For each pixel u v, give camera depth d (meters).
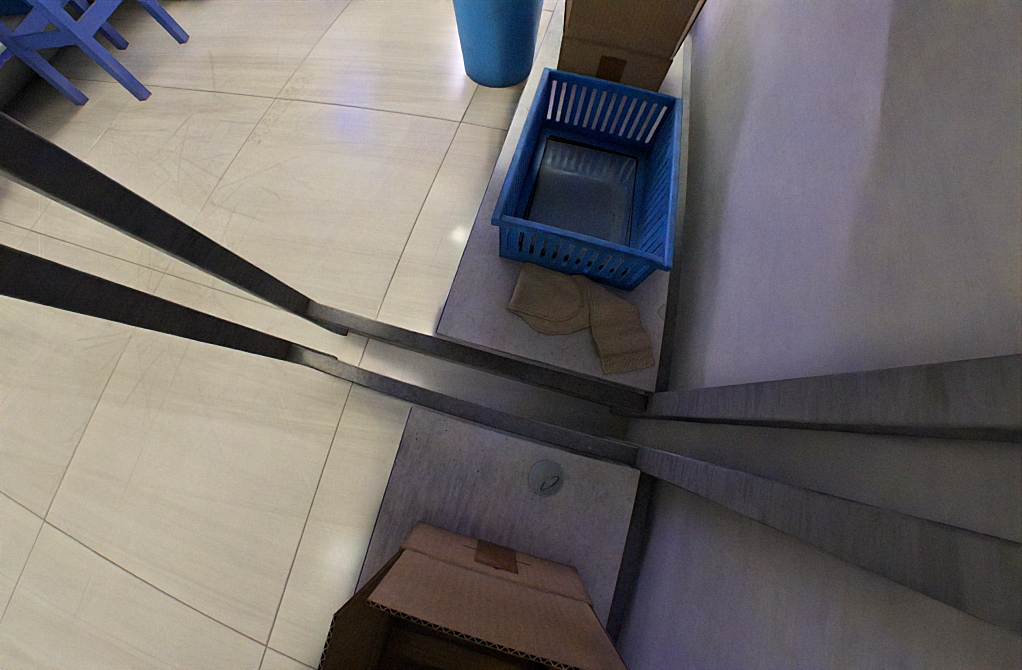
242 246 0.625
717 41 0.487
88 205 0.170
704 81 0.513
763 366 0.253
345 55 0.792
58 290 0.166
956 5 0.144
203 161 0.699
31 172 0.141
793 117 0.274
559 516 0.340
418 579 0.219
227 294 0.595
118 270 0.618
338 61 0.785
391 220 0.632
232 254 0.289
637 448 0.373
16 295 0.147
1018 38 0.116
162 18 0.767
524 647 0.170
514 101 0.723
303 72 0.777
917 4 0.167
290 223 0.637
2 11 0.690
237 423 0.525
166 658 0.418
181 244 0.237
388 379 0.400
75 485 0.491
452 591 0.216
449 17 0.831
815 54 0.255
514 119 0.499
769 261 0.275
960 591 0.084
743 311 0.298
